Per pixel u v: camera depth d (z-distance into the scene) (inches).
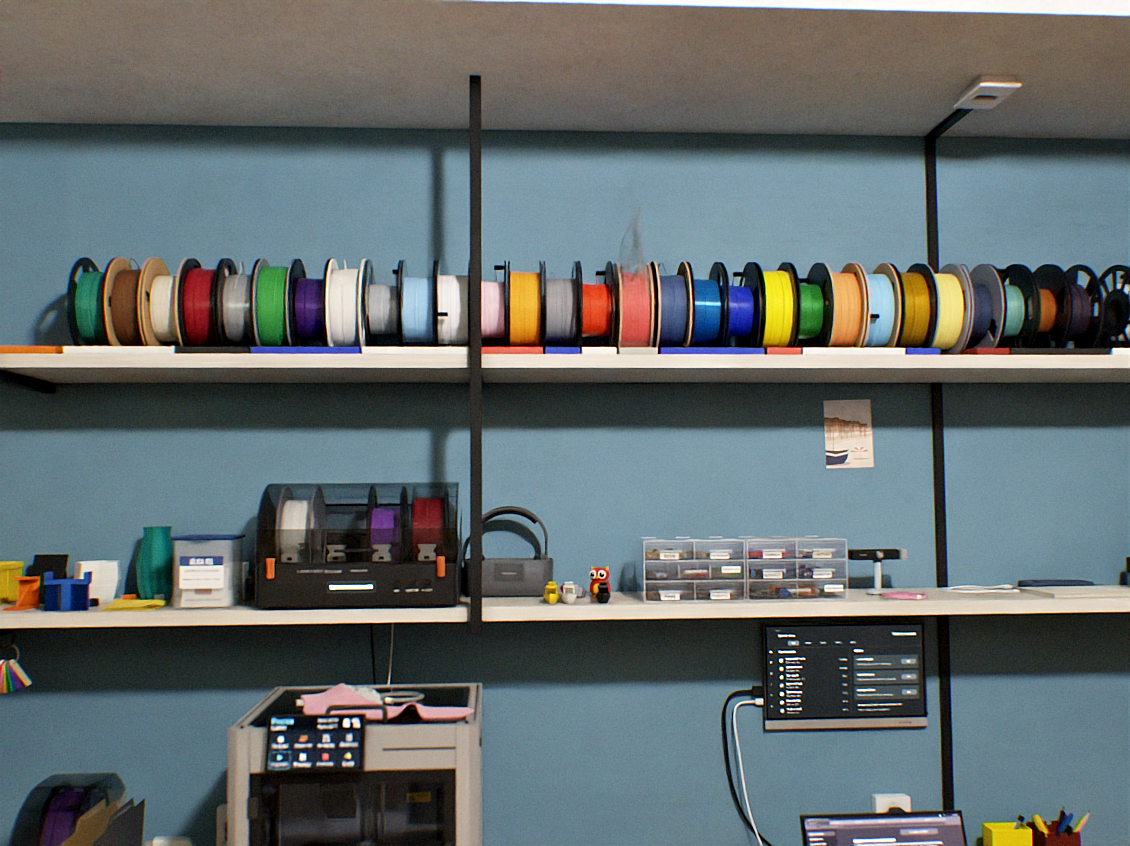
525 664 91.68
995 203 96.88
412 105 88.25
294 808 80.22
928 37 75.72
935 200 96.03
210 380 89.21
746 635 93.06
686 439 93.75
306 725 65.62
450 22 72.77
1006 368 84.51
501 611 80.51
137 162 92.08
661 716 92.17
